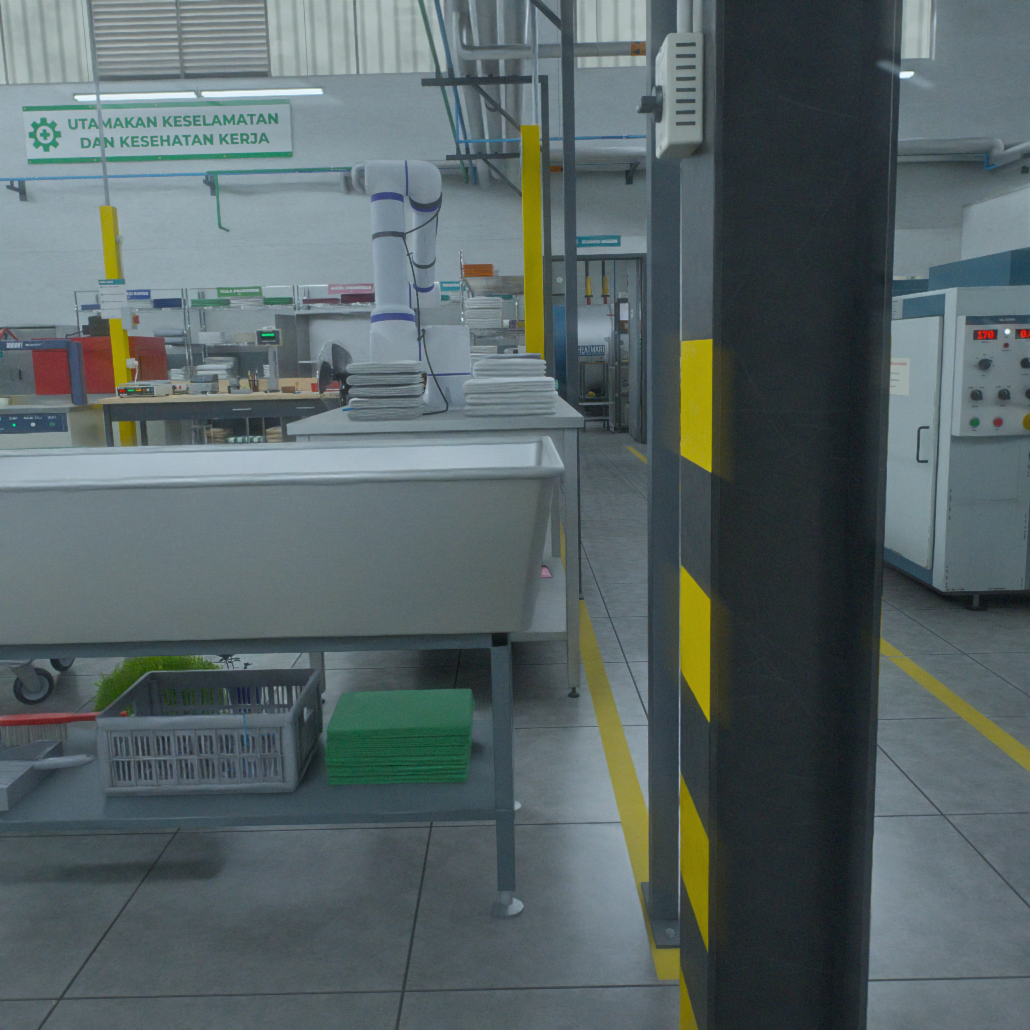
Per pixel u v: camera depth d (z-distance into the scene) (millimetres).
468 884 2041
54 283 11287
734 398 1199
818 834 1291
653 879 1867
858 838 1212
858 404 1173
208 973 1767
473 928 1884
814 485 1216
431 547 1755
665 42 1104
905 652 3500
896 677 3240
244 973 1764
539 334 5400
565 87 4094
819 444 1208
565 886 2023
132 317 7657
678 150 1147
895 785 2447
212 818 1891
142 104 10956
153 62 10970
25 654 1841
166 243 11212
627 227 11173
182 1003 1685
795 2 1126
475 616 1798
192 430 10940
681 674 1355
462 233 11188
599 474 8835
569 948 1812
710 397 1109
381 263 3426
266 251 11225
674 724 1817
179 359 11424
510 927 1884
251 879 2083
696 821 1267
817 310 1182
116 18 10880
